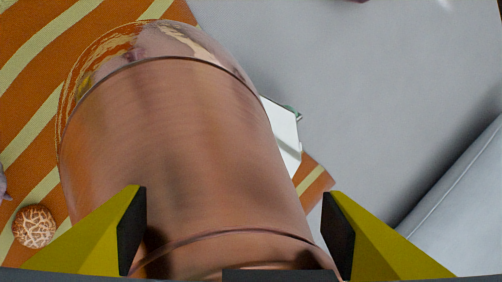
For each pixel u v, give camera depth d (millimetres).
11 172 421
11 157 416
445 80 711
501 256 773
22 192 434
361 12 572
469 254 707
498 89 808
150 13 437
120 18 424
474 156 734
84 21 408
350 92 612
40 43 393
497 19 735
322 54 566
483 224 706
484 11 705
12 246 447
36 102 411
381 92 643
